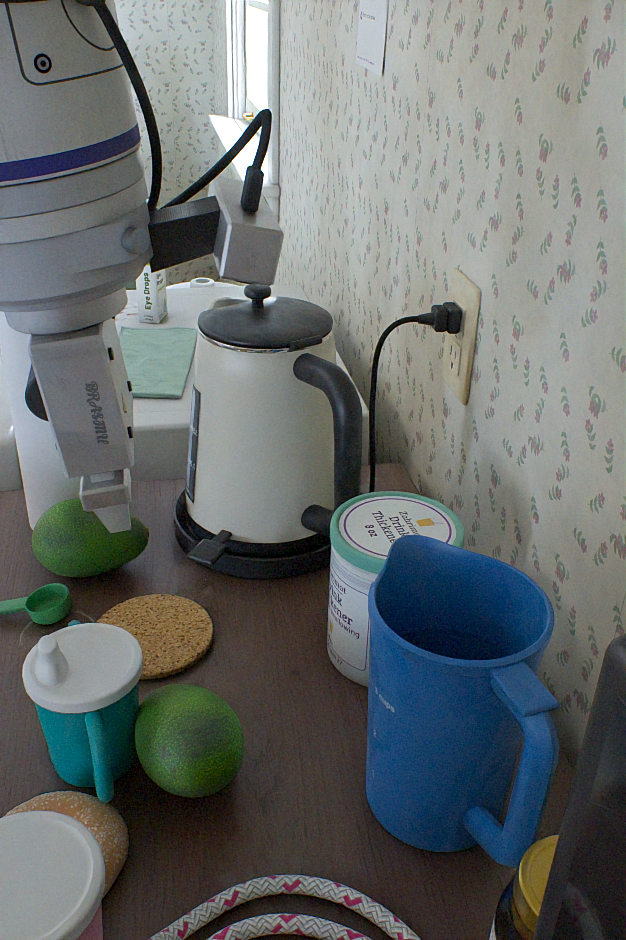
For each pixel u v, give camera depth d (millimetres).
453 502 895
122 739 576
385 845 554
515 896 430
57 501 814
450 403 883
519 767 458
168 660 685
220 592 773
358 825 566
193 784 542
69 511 757
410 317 812
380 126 1067
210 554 753
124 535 765
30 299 369
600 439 587
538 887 423
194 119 3331
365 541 634
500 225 727
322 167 1426
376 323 1152
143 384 1045
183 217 397
